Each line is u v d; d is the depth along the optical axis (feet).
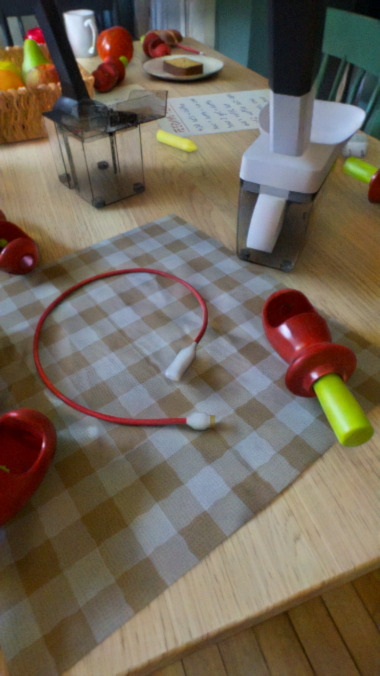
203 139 2.387
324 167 1.240
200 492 0.936
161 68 3.385
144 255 1.585
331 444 1.014
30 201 1.902
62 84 1.759
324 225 1.720
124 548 0.856
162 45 3.447
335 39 2.947
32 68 2.658
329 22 2.950
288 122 1.132
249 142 2.346
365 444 1.016
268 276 1.479
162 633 0.756
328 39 3.004
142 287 1.450
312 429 1.044
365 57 2.710
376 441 1.021
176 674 2.629
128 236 1.679
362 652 2.693
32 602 0.791
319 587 0.808
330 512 0.903
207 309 1.361
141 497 0.930
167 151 2.275
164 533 0.875
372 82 6.058
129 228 1.727
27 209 1.851
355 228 1.700
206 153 2.248
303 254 1.578
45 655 0.734
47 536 0.874
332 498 0.924
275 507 0.912
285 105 1.084
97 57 3.780
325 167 1.257
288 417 1.070
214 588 0.805
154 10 11.884
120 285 1.452
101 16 4.588
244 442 1.019
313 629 2.783
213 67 3.334
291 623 2.831
